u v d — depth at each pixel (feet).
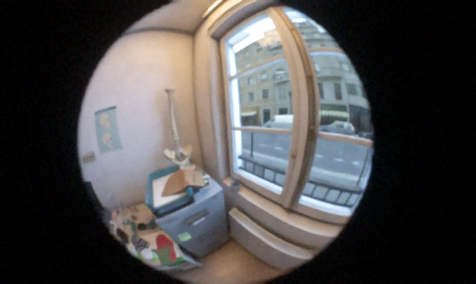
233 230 2.299
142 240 0.825
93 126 0.952
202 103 2.781
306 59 0.711
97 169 1.064
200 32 2.065
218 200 1.835
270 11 0.547
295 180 1.237
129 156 1.968
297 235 0.925
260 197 1.966
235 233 2.247
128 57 1.254
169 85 2.507
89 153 0.808
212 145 2.655
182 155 3.167
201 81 2.576
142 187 2.240
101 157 1.243
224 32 1.632
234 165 2.591
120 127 1.710
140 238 0.846
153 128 2.418
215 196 1.749
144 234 1.060
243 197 2.085
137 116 2.036
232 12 0.893
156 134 2.503
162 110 2.523
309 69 0.746
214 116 2.320
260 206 1.706
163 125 2.616
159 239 1.107
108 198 1.200
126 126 1.842
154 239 1.051
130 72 1.536
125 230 0.798
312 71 0.745
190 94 3.046
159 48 1.871
